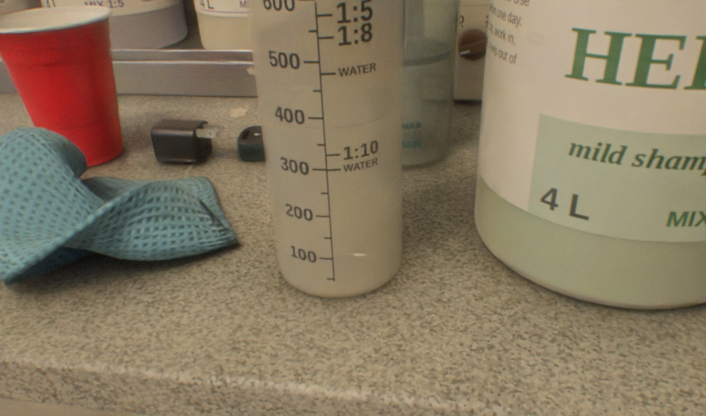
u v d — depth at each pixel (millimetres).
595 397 241
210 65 614
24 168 336
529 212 291
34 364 275
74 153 380
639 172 250
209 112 586
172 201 342
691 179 246
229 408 266
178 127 457
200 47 671
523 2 257
